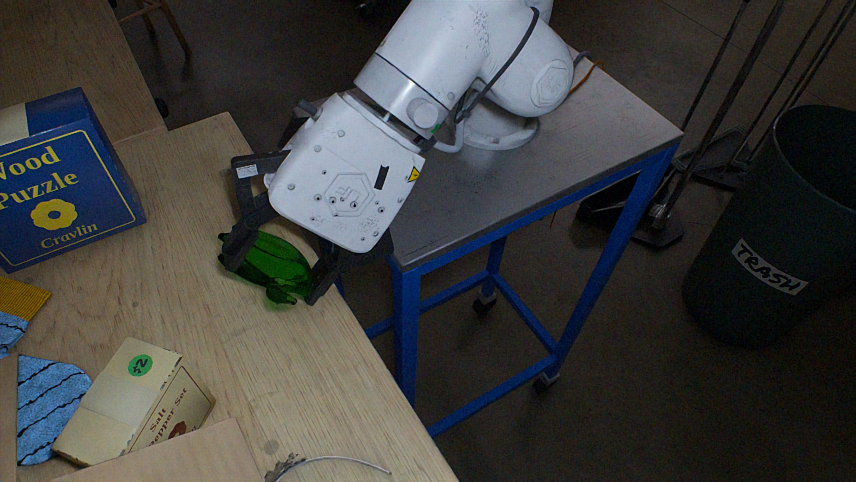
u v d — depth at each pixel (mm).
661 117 730
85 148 449
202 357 451
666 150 719
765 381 1426
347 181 406
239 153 609
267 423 419
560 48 424
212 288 495
